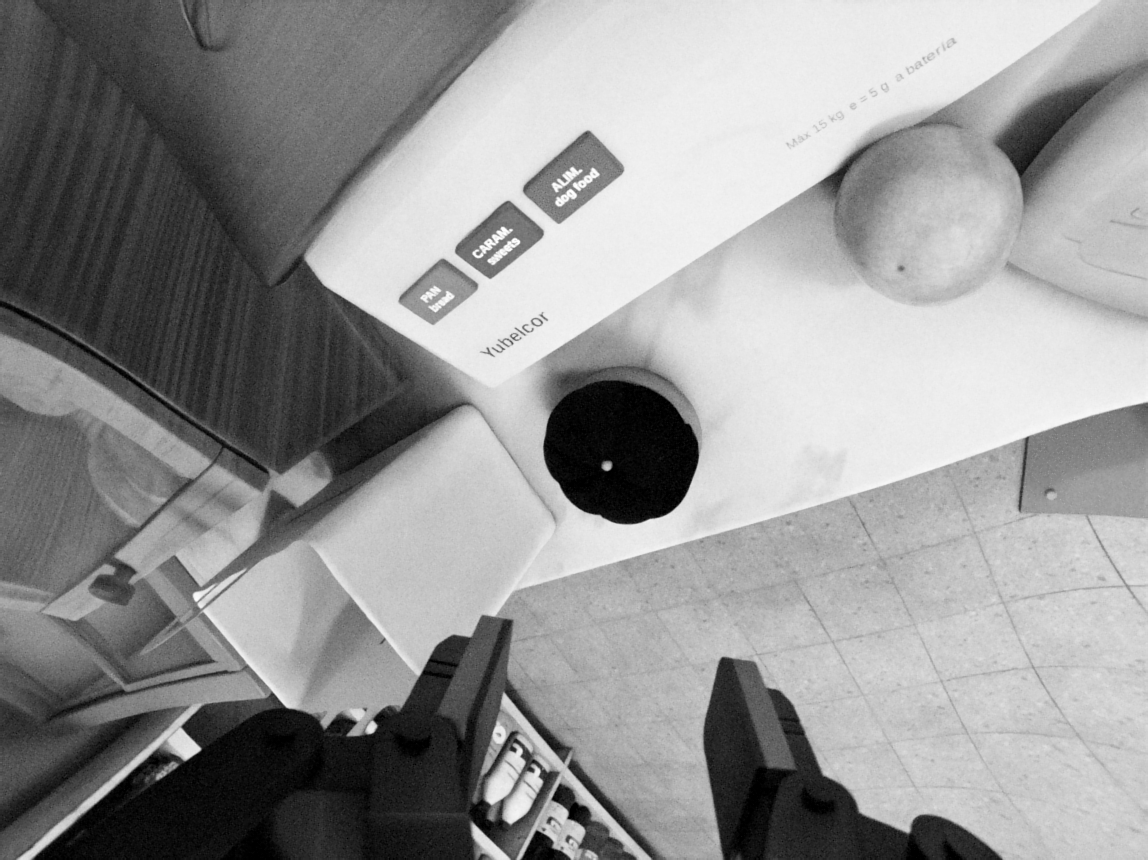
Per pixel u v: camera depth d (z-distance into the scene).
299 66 0.206
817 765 0.100
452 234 0.250
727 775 0.108
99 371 0.254
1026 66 0.208
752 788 0.094
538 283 0.269
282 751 0.079
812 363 0.292
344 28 0.192
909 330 0.267
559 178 0.223
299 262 0.257
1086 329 0.236
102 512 0.595
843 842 0.077
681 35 0.184
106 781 1.162
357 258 0.262
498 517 0.369
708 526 0.360
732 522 0.352
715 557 1.469
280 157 0.228
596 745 2.047
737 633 1.556
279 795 0.074
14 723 1.353
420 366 0.391
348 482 0.391
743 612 1.515
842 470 0.311
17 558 0.540
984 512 1.154
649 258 0.256
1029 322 0.244
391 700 0.325
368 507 0.303
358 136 0.210
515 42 0.193
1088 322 0.235
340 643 0.433
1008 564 1.180
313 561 0.440
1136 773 1.296
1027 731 1.347
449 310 0.279
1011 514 1.132
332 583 0.445
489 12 0.173
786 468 0.323
